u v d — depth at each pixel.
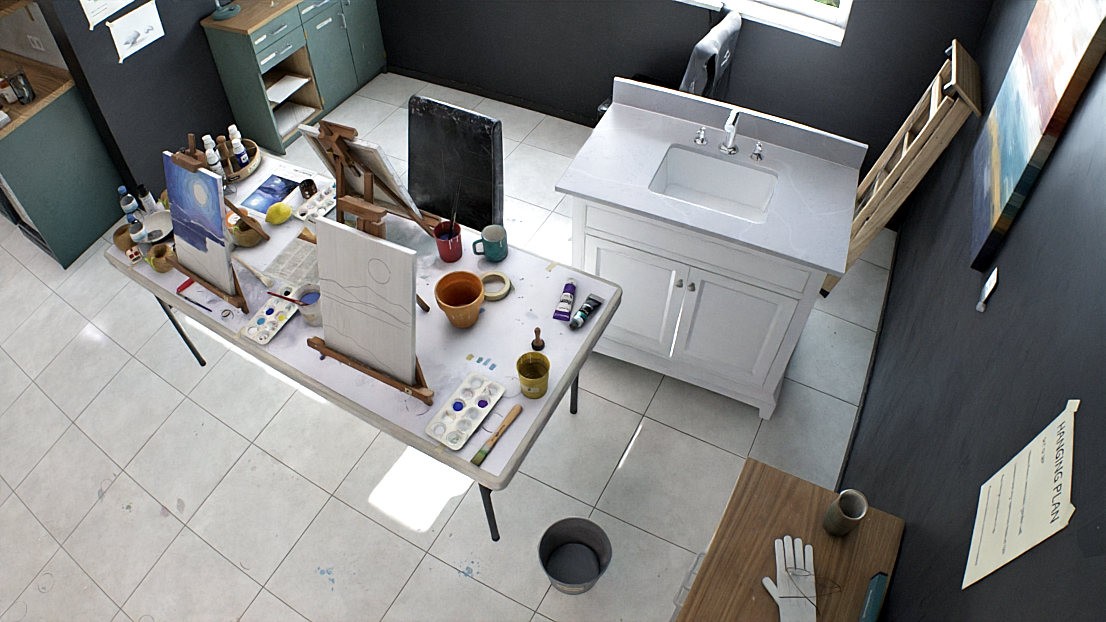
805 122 3.124
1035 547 0.729
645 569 2.190
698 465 2.446
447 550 2.246
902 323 2.362
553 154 3.677
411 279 1.551
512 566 2.207
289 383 2.709
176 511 2.309
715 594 1.281
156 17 2.954
